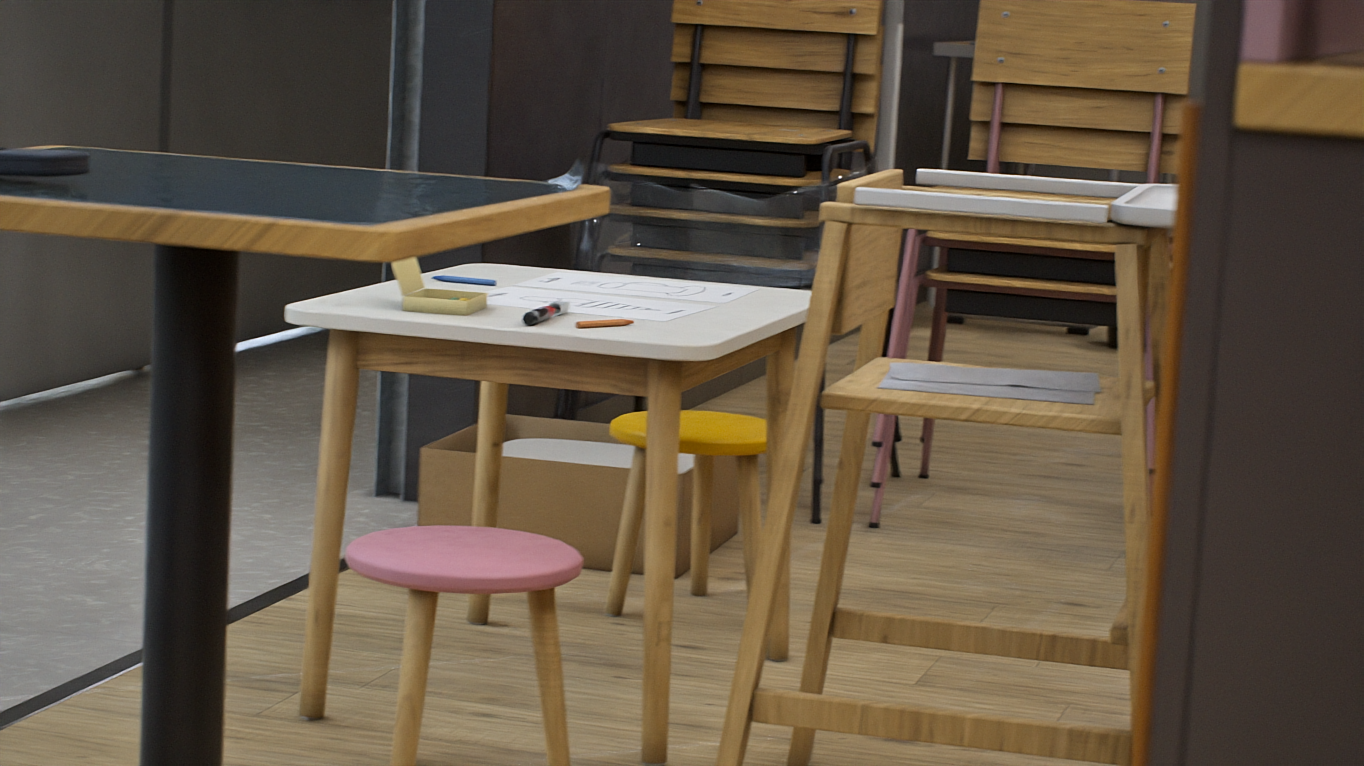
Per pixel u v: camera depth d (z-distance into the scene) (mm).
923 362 3316
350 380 3535
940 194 2941
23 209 2287
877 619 3429
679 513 4536
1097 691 3964
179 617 2587
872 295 3174
